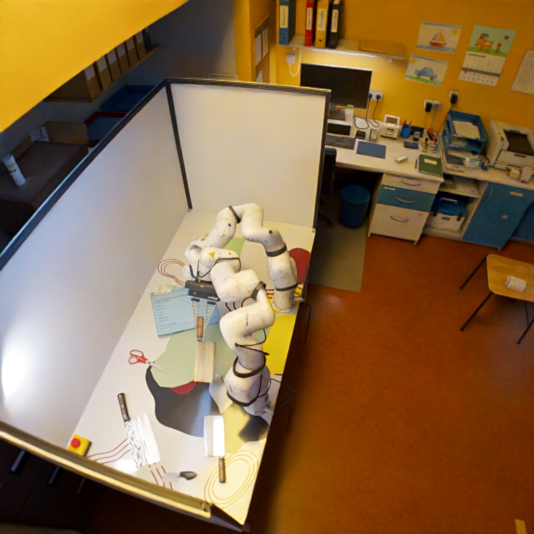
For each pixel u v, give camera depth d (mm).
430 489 1885
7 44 649
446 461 1980
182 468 1372
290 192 2083
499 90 2595
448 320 2626
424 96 2820
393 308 2715
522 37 2286
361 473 1971
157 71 2475
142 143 1664
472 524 1750
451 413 2172
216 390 1594
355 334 2584
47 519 1509
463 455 1994
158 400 1562
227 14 2079
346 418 2195
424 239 3167
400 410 2209
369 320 2655
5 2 623
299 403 2271
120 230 1623
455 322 2612
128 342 1752
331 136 2874
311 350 2514
